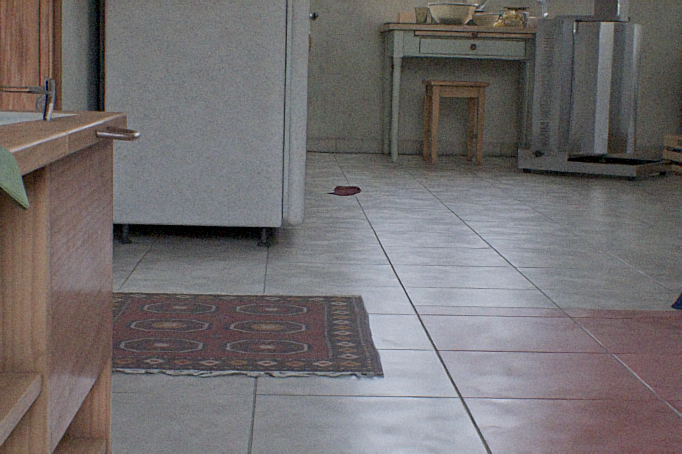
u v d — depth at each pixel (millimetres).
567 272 3249
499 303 2792
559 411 1921
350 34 7310
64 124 1202
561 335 2474
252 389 2000
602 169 6081
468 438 1768
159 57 3427
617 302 2844
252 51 3437
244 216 3495
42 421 1112
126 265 3158
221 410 1874
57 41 2833
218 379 2056
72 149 1129
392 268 3240
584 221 4361
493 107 7408
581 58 6145
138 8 3407
